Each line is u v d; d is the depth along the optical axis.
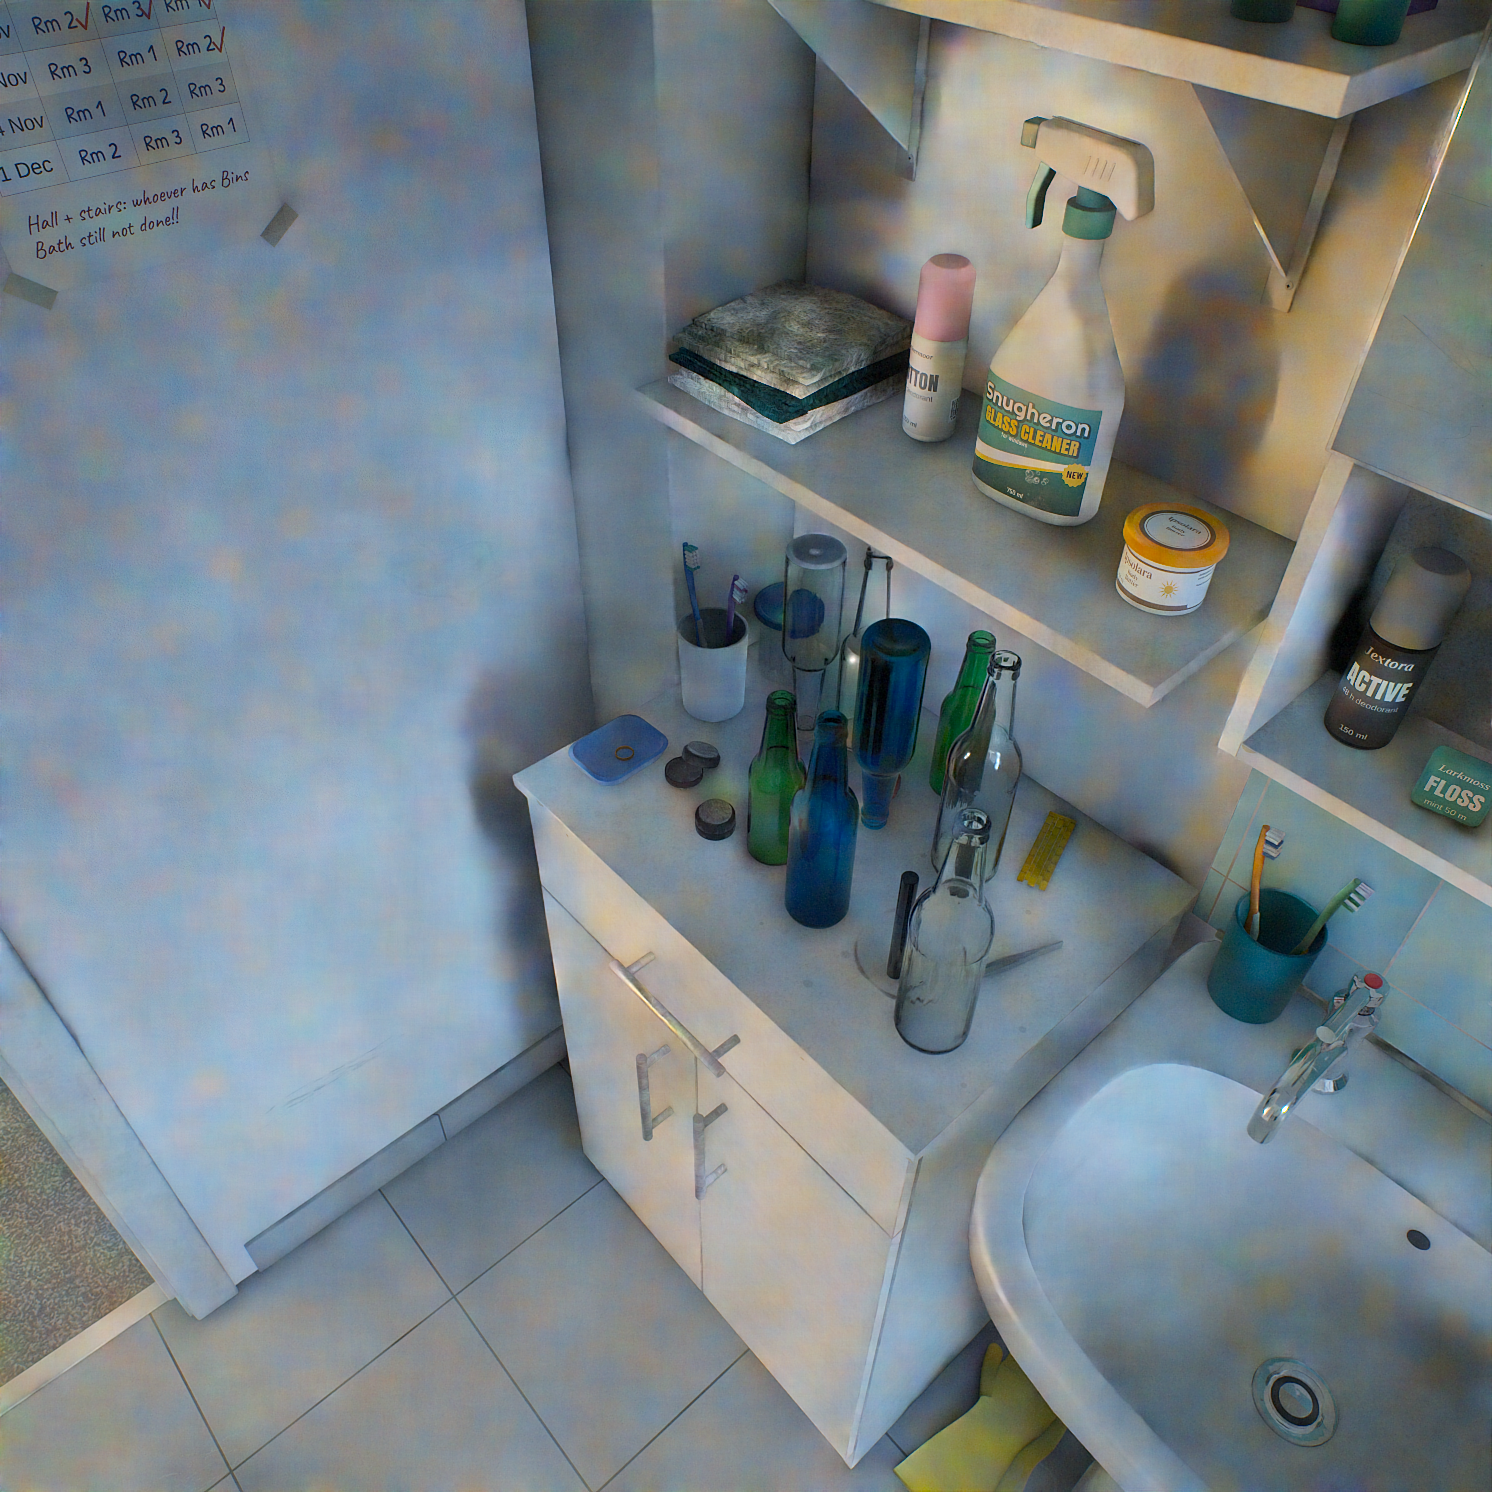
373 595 1.246
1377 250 0.776
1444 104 0.712
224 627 1.147
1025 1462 1.551
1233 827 1.074
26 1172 1.825
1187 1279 1.048
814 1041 1.020
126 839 1.196
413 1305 1.688
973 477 0.955
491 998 1.767
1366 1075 1.036
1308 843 1.020
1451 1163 0.977
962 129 0.969
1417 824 0.809
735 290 1.123
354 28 0.949
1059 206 0.934
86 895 1.199
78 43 0.830
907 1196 1.029
